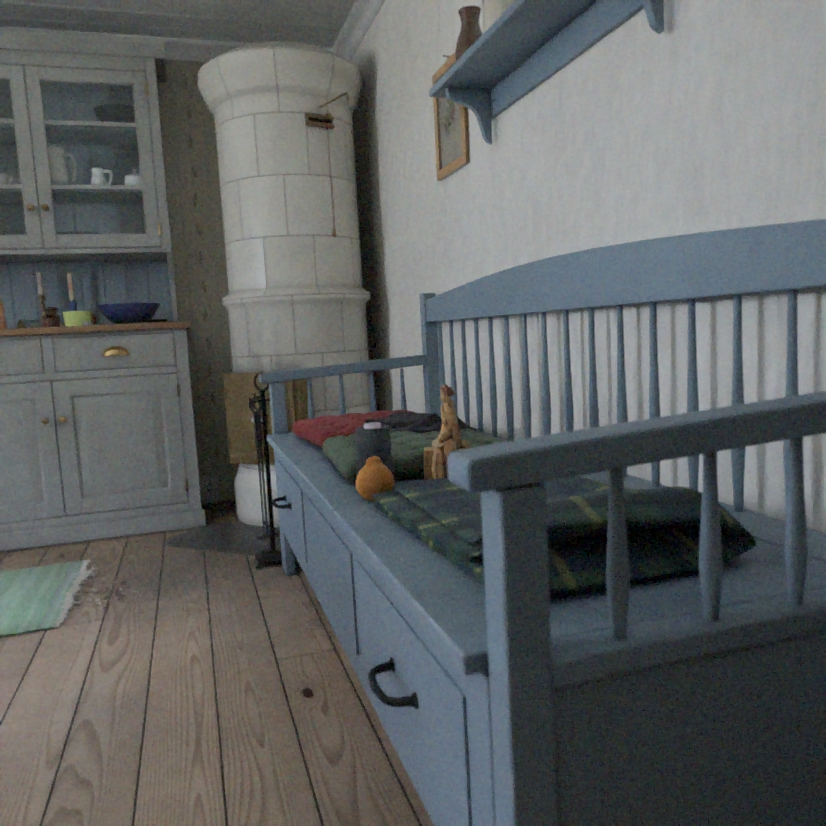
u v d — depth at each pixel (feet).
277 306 9.550
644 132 4.455
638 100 4.486
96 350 9.502
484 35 5.294
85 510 9.639
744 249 3.496
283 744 4.584
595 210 5.043
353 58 11.050
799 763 2.535
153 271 10.962
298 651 5.928
